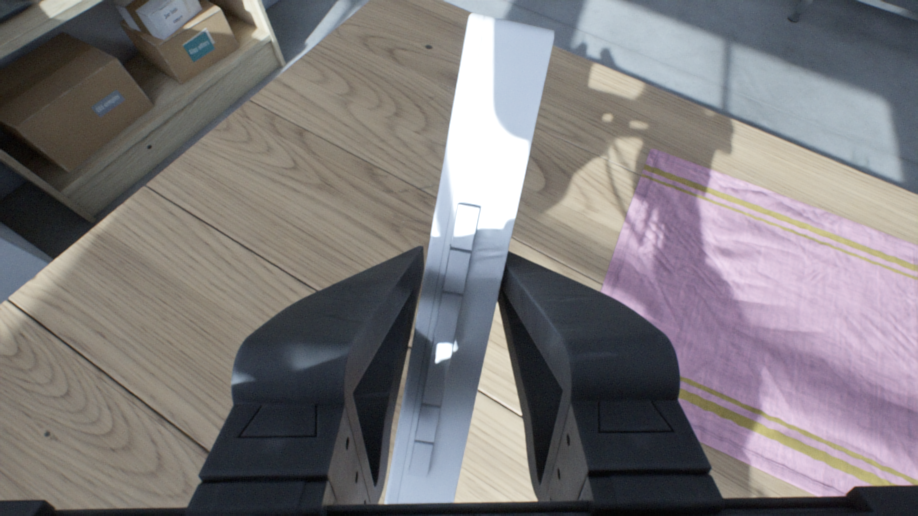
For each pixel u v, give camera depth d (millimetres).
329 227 450
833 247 467
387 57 578
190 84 1581
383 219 458
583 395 72
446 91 553
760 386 392
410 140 511
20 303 397
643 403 73
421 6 633
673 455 65
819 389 394
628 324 80
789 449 368
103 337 386
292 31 1989
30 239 1433
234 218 450
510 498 342
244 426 68
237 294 411
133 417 356
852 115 1904
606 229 465
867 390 395
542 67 107
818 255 462
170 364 378
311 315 84
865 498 62
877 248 470
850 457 367
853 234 477
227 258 428
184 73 1562
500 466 352
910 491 62
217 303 406
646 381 72
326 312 86
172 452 346
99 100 1356
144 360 378
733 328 418
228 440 66
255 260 428
